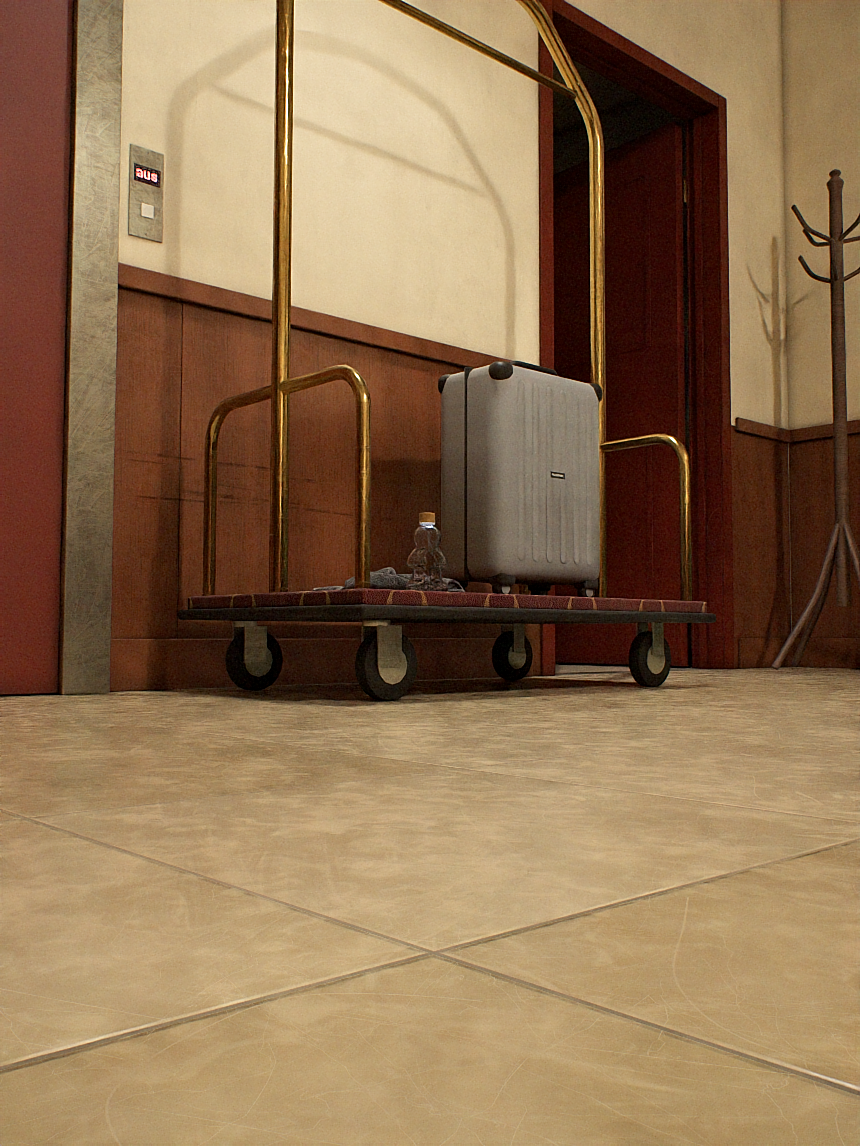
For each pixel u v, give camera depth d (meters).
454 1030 0.332
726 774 0.941
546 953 0.412
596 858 0.587
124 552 2.270
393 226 2.819
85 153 2.183
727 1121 0.271
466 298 2.991
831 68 4.069
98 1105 0.279
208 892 0.508
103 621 2.167
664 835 0.655
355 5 2.764
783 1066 0.305
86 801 0.780
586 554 2.529
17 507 2.078
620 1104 0.280
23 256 2.106
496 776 0.923
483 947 0.420
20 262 2.102
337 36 2.719
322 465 2.631
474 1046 0.319
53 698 1.997
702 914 0.471
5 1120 0.270
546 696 2.105
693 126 3.944
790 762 1.030
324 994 0.365
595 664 4.325
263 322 2.532
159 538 2.327
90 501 2.159
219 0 2.487
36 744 1.176
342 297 2.695
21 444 2.088
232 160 2.493
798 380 4.117
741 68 4.022
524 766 0.994
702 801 0.789
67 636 2.115
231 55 2.503
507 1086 0.291
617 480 4.111
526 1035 0.328
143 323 2.323
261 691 2.256
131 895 0.502
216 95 2.471
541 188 3.207
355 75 2.754
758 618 3.940
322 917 0.464
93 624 2.152
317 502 2.616
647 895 0.504
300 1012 0.348
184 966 0.395
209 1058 0.310
